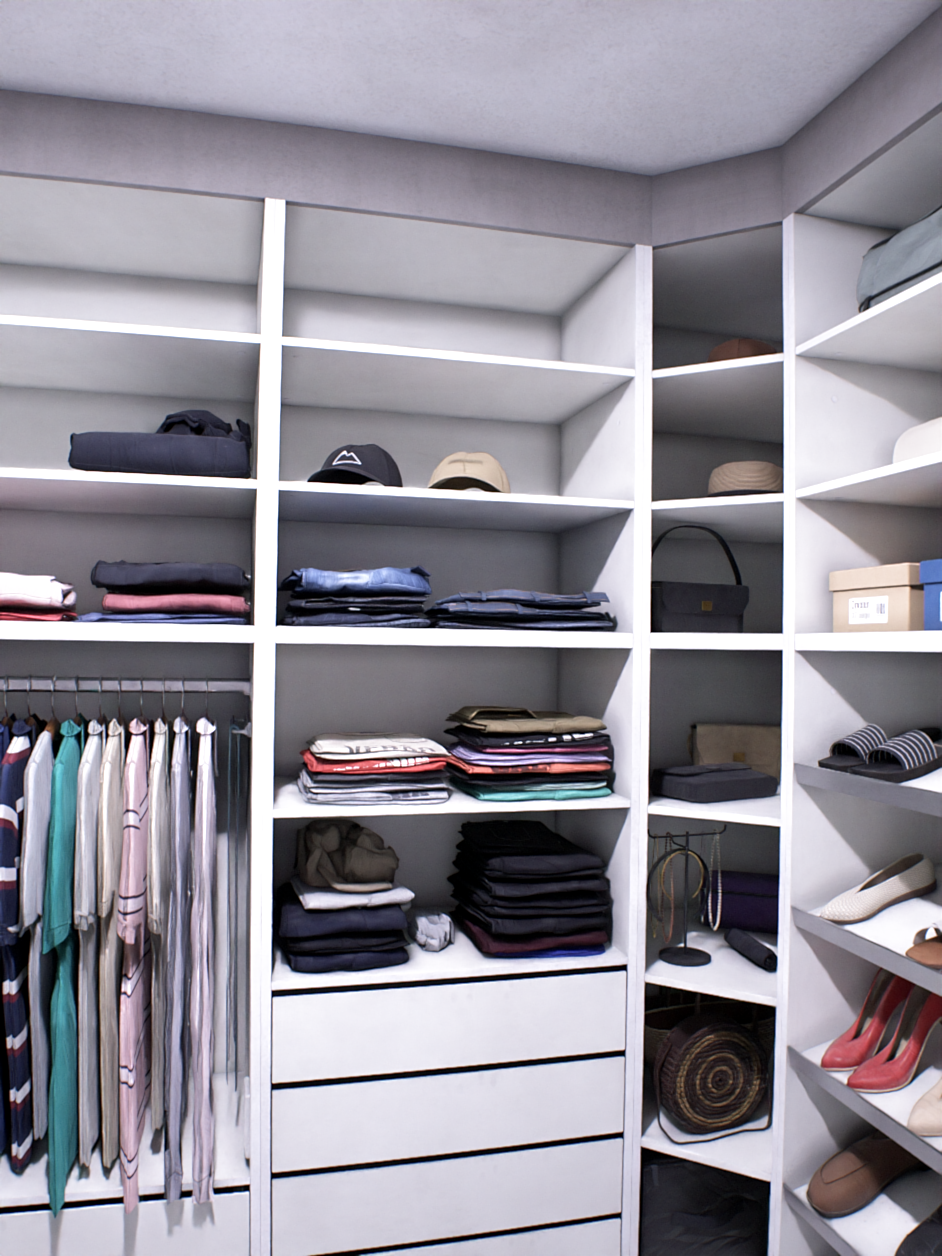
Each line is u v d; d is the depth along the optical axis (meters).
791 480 1.734
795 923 1.708
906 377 1.787
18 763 1.656
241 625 1.765
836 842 1.736
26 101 1.608
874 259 1.602
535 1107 1.817
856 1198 1.613
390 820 2.203
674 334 2.397
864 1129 1.748
